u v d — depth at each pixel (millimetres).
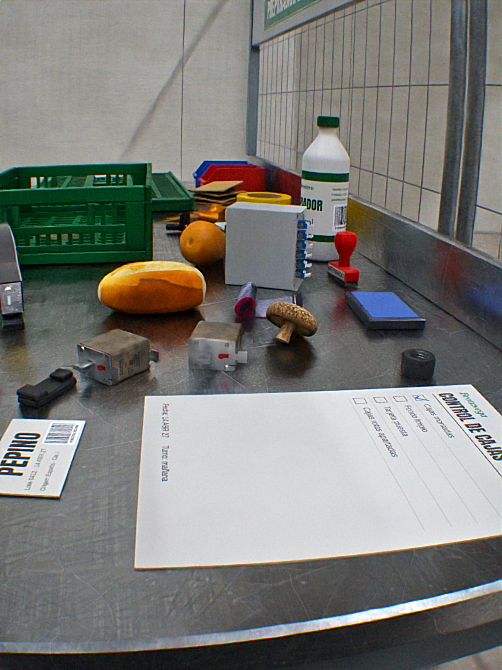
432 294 785
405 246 859
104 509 362
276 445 441
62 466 400
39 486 375
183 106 3176
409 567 320
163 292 685
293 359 596
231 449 434
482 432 463
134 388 523
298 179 1393
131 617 279
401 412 494
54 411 477
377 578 312
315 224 951
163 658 267
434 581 308
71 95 3030
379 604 293
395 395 524
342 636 286
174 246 1043
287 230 790
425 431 464
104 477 395
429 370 559
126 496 376
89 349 529
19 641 254
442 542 337
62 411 478
